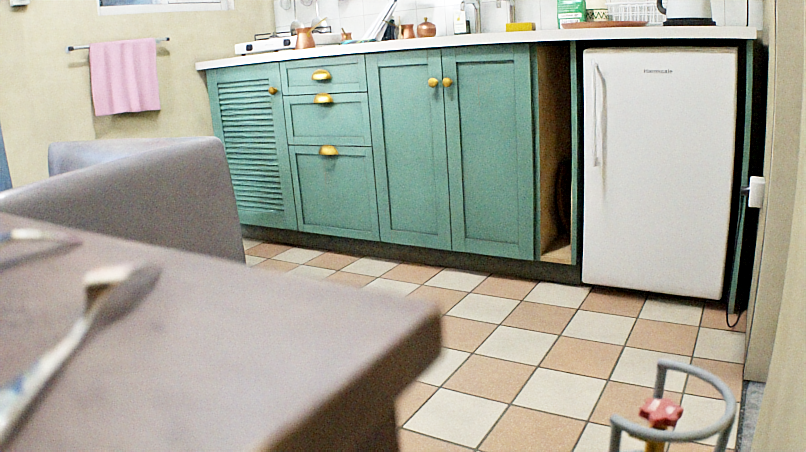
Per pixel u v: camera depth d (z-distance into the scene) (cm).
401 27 258.2
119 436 18.8
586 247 197.2
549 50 199.3
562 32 178.3
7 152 196.7
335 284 31.4
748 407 128.9
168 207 105.1
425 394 150.9
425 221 229.6
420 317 26.9
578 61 185.2
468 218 219.1
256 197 276.6
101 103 223.9
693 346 160.0
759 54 196.7
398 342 25.0
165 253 38.7
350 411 22.2
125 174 96.8
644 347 163.1
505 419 137.4
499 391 149.5
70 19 212.1
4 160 196.3
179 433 19.0
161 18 250.1
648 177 179.4
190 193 109.8
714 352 155.3
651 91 171.4
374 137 230.0
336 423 21.5
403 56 213.1
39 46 202.4
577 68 184.7
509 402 144.2
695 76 163.0
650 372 150.0
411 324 26.2
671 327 172.6
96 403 20.9
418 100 216.0
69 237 42.3
